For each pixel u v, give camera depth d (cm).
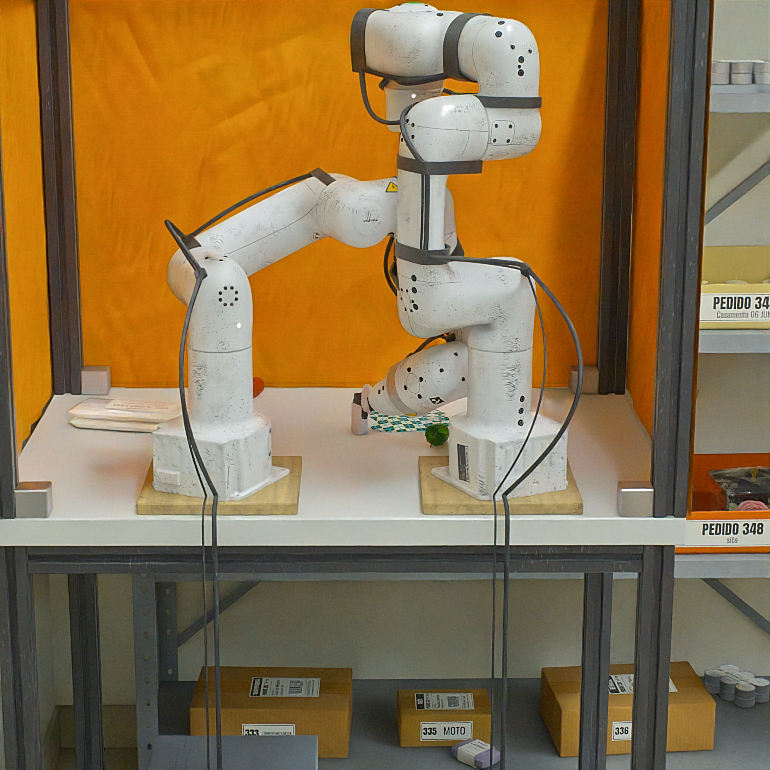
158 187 280.3
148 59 275.4
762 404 348.7
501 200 281.8
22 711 237.8
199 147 279.1
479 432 234.1
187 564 232.9
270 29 274.7
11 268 250.4
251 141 279.3
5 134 246.5
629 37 271.3
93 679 295.1
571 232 283.2
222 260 231.8
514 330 232.2
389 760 326.3
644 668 237.2
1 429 227.1
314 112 278.1
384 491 240.7
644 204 267.8
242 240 243.4
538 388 288.5
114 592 355.1
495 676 361.4
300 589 355.8
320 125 278.6
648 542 231.8
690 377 226.4
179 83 276.7
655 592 235.5
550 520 230.9
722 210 337.6
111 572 233.1
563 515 231.9
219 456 230.4
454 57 229.3
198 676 359.9
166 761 279.0
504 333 232.2
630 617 359.0
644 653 236.6
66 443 260.4
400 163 224.4
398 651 359.6
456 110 222.3
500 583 356.5
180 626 357.2
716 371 346.9
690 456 231.6
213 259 232.3
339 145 279.3
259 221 244.0
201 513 231.4
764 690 348.6
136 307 285.1
